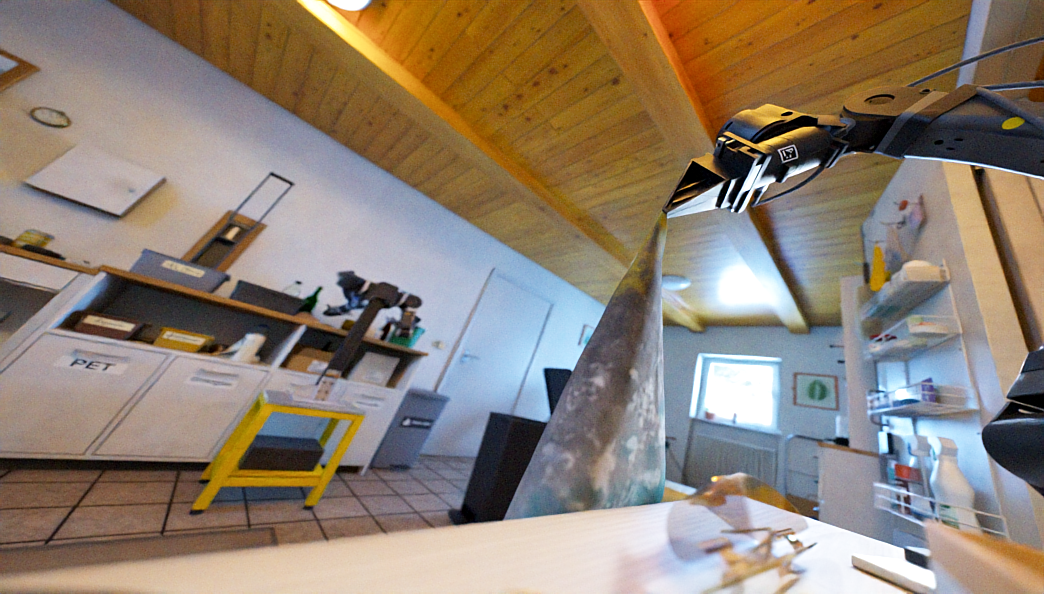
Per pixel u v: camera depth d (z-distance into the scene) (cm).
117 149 150.9
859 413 141.4
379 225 230.9
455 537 12.4
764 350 354.8
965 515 69.1
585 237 246.9
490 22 124.5
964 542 7.4
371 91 169.0
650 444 27.3
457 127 170.4
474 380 277.4
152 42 160.8
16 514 85.7
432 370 251.4
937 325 86.9
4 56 130.8
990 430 22.9
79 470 114.0
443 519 141.3
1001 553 9.4
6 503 89.0
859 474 131.9
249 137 184.2
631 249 267.0
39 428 106.9
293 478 121.4
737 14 105.9
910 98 33.9
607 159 178.4
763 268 233.9
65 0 143.5
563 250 295.6
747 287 286.4
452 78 151.3
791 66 116.7
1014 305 84.0
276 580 8.1
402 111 165.7
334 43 137.5
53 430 108.7
